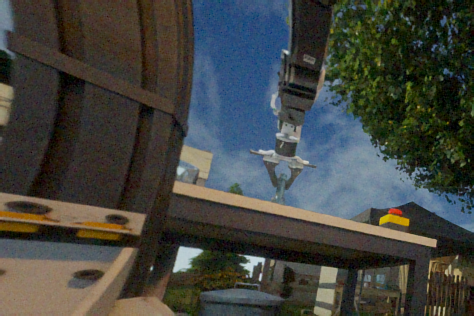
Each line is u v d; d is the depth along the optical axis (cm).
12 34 36.8
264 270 562.7
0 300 34.0
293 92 72.6
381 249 82.7
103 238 34.9
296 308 907.4
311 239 73.2
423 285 89.0
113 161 37.3
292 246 118.8
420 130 559.3
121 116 38.1
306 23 60.3
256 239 109.6
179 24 42.6
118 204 37.5
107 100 38.0
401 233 85.3
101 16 39.3
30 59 36.9
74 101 37.9
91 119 37.3
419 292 88.1
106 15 39.4
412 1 385.5
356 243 79.1
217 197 62.9
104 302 34.4
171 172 41.9
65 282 34.9
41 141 36.1
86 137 37.0
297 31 60.9
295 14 59.9
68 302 34.9
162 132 39.2
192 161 201.5
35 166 35.7
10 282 34.1
